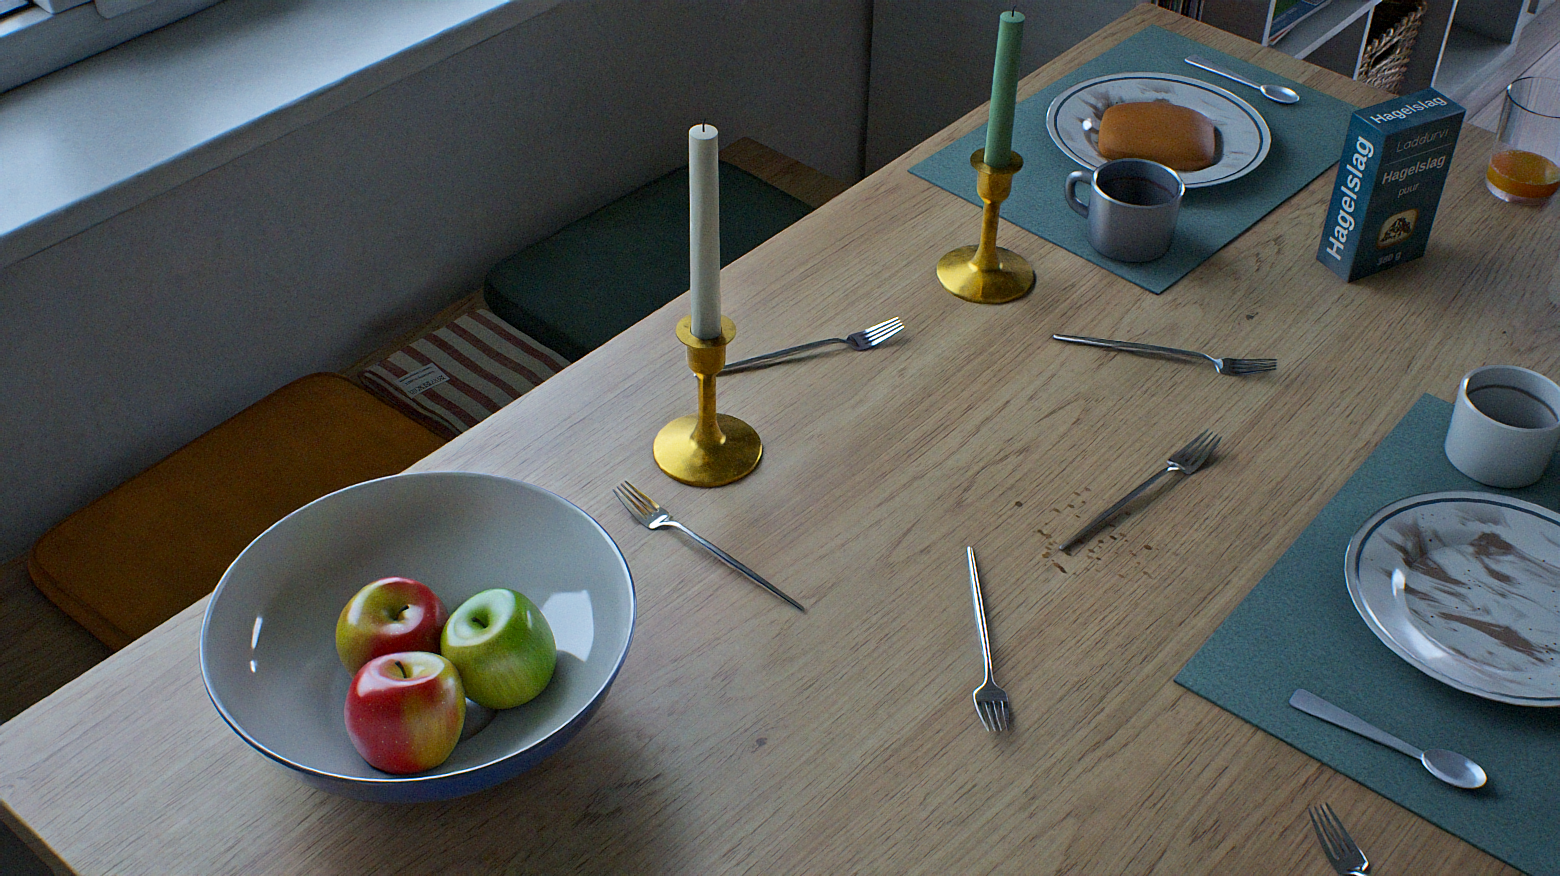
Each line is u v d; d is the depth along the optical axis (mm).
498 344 1941
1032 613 1281
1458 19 3445
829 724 1202
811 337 1517
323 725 1162
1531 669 1238
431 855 1118
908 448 1413
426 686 1111
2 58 1583
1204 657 1248
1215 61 1875
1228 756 1186
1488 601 1287
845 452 1408
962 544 1333
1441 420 1444
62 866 1114
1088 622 1275
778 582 1300
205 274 1801
